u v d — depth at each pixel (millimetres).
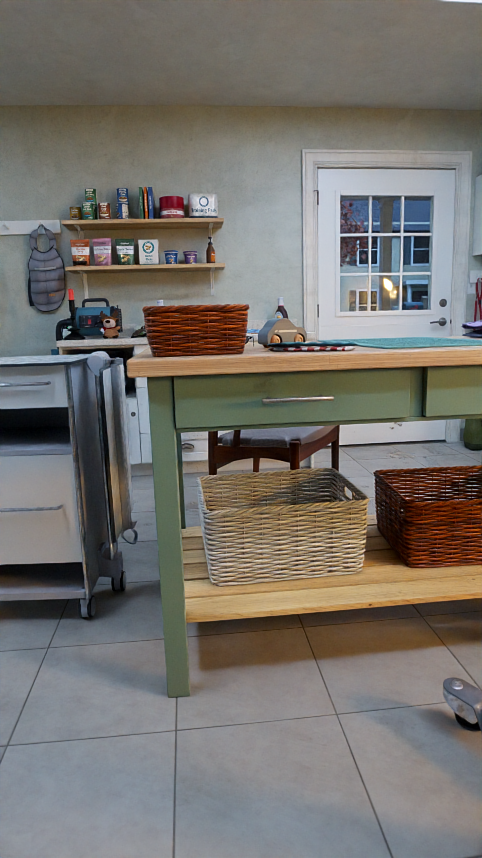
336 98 3564
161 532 1331
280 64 3064
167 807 1094
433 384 1325
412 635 1674
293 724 1316
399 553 1724
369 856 977
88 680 1504
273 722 1325
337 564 1613
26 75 3087
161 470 1301
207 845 1009
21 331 3779
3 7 2408
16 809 1095
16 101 3441
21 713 1379
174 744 1263
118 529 1820
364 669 1518
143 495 3142
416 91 3475
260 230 3818
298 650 1617
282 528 1556
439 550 1631
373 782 1140
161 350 1278
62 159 3595
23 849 1007
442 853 977
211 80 3245
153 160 3656
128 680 1500
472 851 978
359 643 1642
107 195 3668
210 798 1113
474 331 2028
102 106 3559
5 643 1690
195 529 2018
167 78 3199
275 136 3708
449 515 1604
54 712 1379
